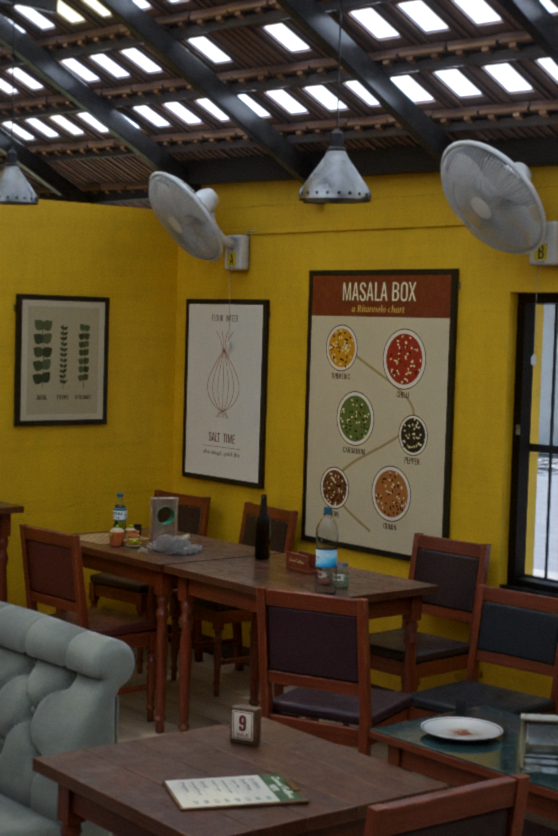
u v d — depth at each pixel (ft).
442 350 22.160
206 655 26.656
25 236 25.235
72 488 26.165
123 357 26.668
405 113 20.543
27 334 25.306
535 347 21.661
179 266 27.252
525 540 21.576
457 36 19.010
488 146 19.236
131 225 26.591
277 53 21.389
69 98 24.876
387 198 23.091
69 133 27.846
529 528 21.842
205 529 25.970
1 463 25.229
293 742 12.410
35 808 13.918
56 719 13.912
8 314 25.126
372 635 21.447
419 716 19.046
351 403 23.694
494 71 19.419
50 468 25.851
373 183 23.323
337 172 15.006
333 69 21.076
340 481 23.923
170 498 23.571
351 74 19.965
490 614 19.992
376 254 23.299
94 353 26.189
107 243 26.293
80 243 25.938
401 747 15.972
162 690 21.471
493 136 20.929
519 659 19.621
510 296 21.241
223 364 26.195
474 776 15.427
